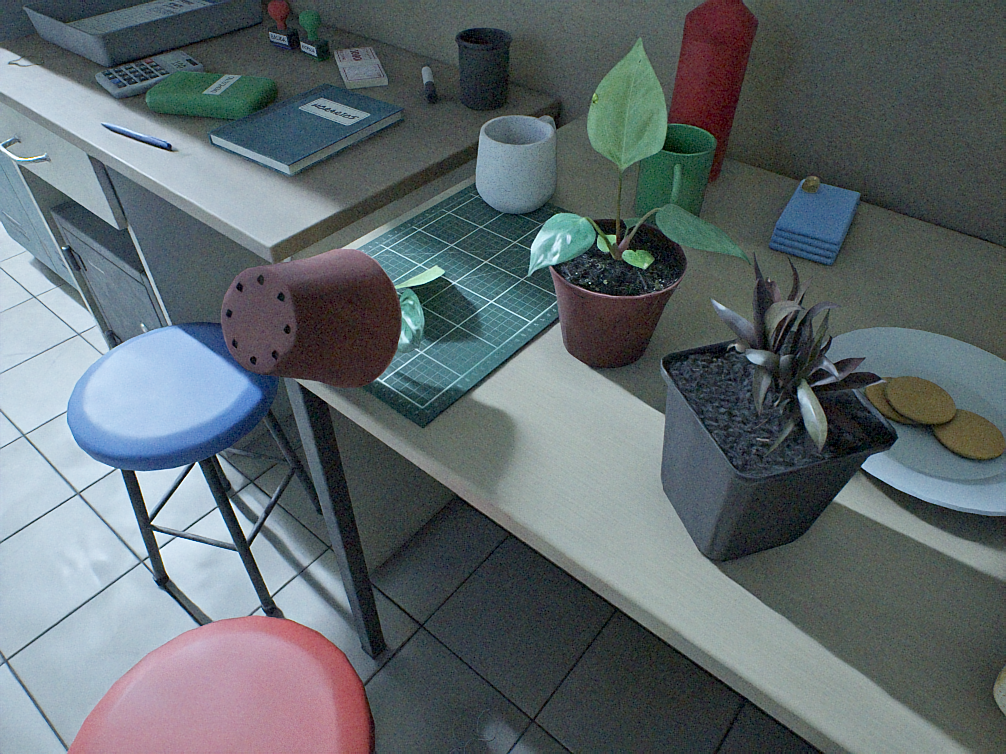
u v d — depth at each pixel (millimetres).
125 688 699
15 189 1667
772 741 1085
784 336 422
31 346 1757
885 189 838
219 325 1125
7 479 1449
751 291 708
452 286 706
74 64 1161
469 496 533
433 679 1152
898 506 514
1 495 1419
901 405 562
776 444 395
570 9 981
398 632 1211
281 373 509
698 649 439
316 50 1162
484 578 1288
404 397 589
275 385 1050
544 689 1141
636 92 530
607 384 607
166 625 1218
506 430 566
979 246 772
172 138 958
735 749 1076
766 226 800
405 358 626
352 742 666
